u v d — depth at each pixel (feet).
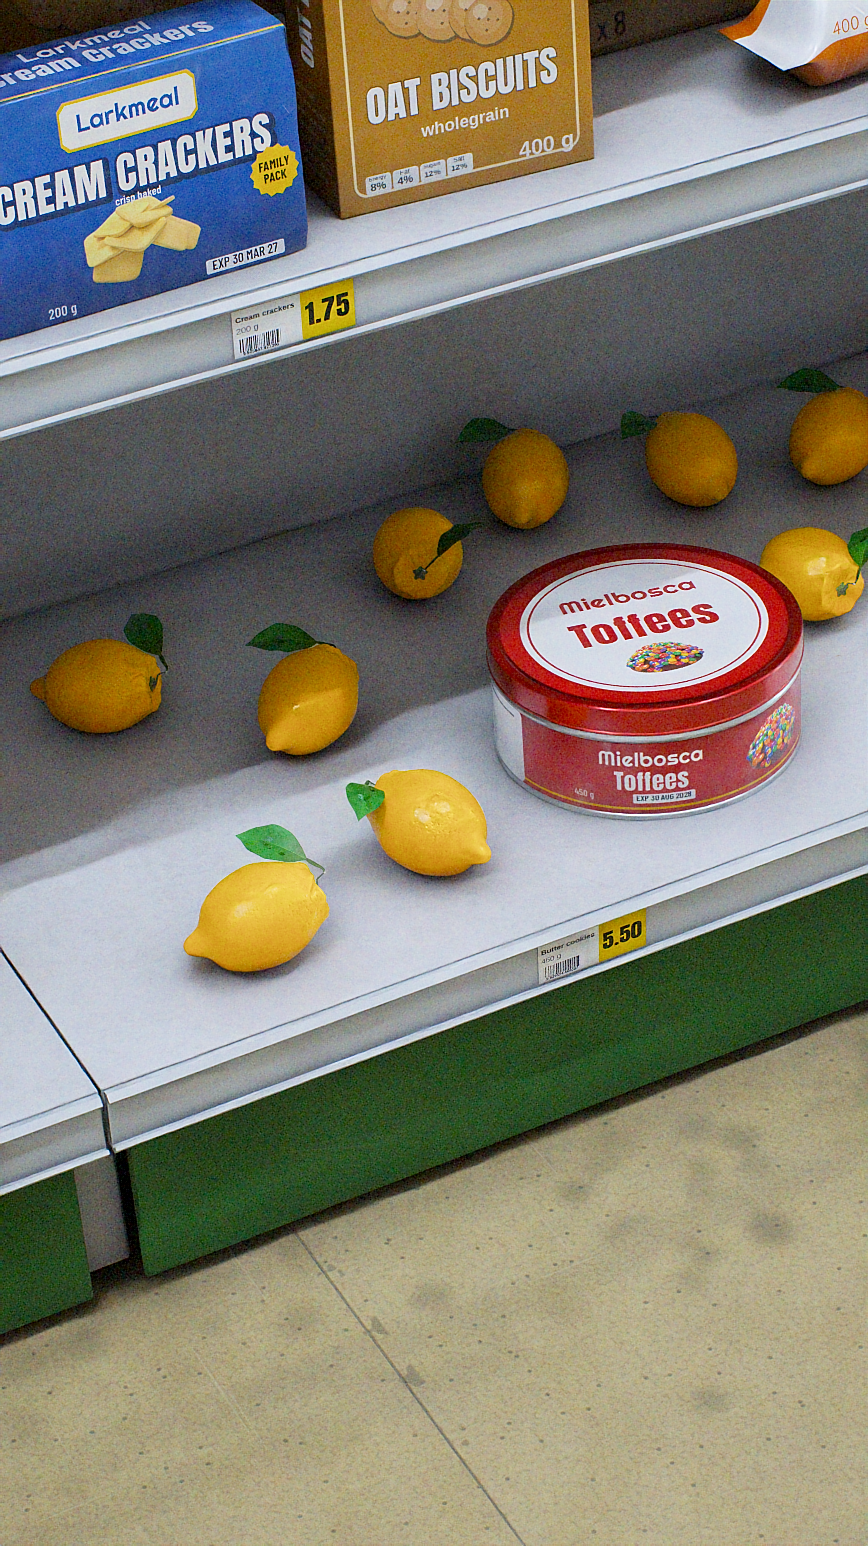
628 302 7.860
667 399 8.047
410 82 6.021
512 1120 6.727
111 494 7.470
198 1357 6.364
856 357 8.196
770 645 6.718
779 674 6.663
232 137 5.835
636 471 7.819
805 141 6.273
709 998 6.816
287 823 6.773
